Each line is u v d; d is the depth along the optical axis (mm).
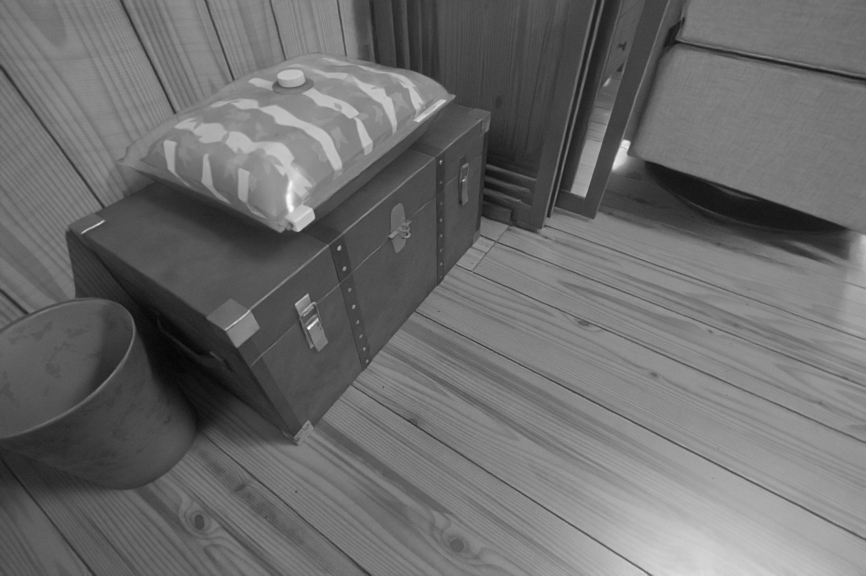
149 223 660
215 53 760
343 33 990
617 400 828
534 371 878
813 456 748
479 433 787
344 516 694
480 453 762
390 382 864
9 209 604
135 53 657
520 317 975
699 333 936
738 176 1089
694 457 750
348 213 669
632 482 723
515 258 1112
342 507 704
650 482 723
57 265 682
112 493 725
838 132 915
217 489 726
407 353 912
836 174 958
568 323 961
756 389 840
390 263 798
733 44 912
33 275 660
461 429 793
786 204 1056
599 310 986
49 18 561
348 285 703
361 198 697
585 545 660
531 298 1015
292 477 738
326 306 675
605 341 925
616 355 900
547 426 794
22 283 652
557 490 716
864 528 670
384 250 760
